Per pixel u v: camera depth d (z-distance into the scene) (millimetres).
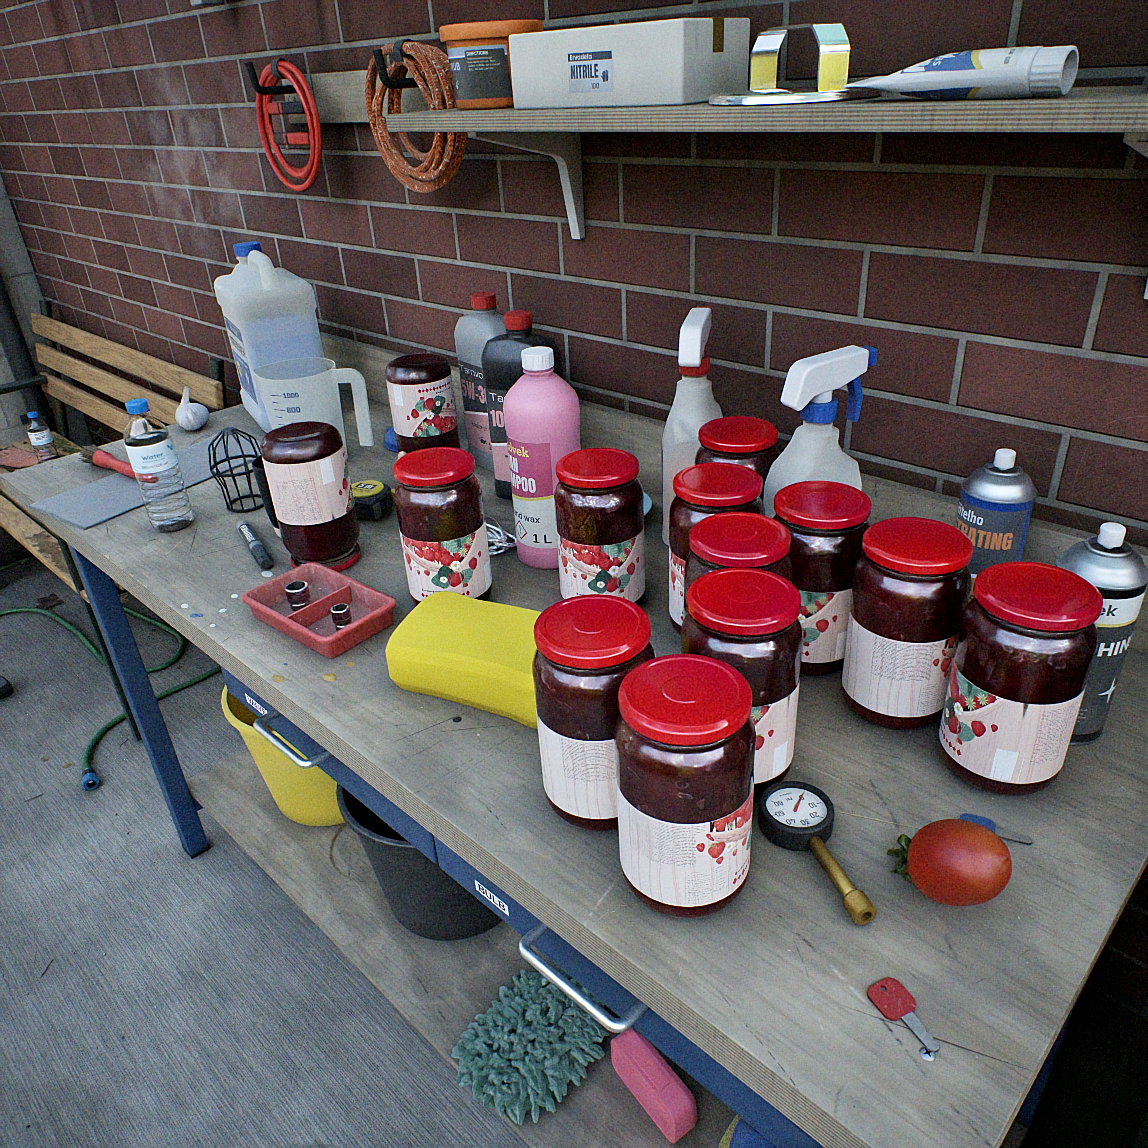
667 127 795
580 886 647
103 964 1627
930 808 695
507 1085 1192
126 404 1127
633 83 858
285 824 1688
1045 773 681
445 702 845
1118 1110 1126
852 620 760
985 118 617
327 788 1614
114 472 1408
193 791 1782
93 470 1420
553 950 786
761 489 835
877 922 607
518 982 1336
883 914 612
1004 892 622
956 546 709
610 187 1114
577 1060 1238
